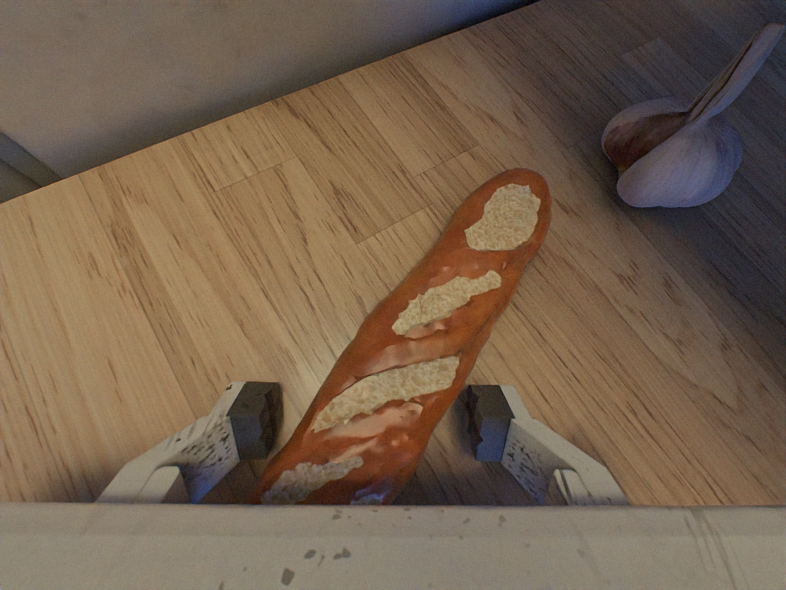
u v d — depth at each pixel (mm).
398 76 177
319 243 141
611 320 146
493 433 97
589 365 139
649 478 127
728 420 138
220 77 149
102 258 129
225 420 92
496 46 194
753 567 54
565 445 85
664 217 168
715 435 136
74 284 124
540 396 132
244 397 100
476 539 57
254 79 158
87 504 62
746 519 61
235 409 96
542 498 90
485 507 64
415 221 150
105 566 52
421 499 116
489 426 96
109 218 134
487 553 55
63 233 130
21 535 56
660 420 135
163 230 135
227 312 128
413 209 152
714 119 139
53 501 103
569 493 73
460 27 206
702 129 135
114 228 133
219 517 60
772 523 61
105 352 118
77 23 108
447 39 190
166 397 116
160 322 124
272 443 106
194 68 139
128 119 141
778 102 209
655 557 55
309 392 122
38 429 109
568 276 151
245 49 145
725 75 128
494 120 175
